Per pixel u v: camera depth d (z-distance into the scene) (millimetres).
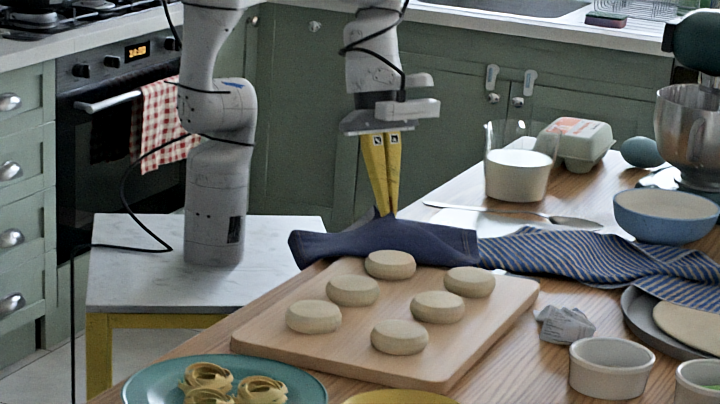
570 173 2390
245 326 1660
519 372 1623
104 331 2113
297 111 4078
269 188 4210
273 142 4148
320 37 3963
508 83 3776
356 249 1895
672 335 1728
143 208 3718
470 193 2253
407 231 1895
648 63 3601
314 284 1798
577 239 2005
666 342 1676
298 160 4135
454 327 1691
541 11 4100
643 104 3645
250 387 1509
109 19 3392
